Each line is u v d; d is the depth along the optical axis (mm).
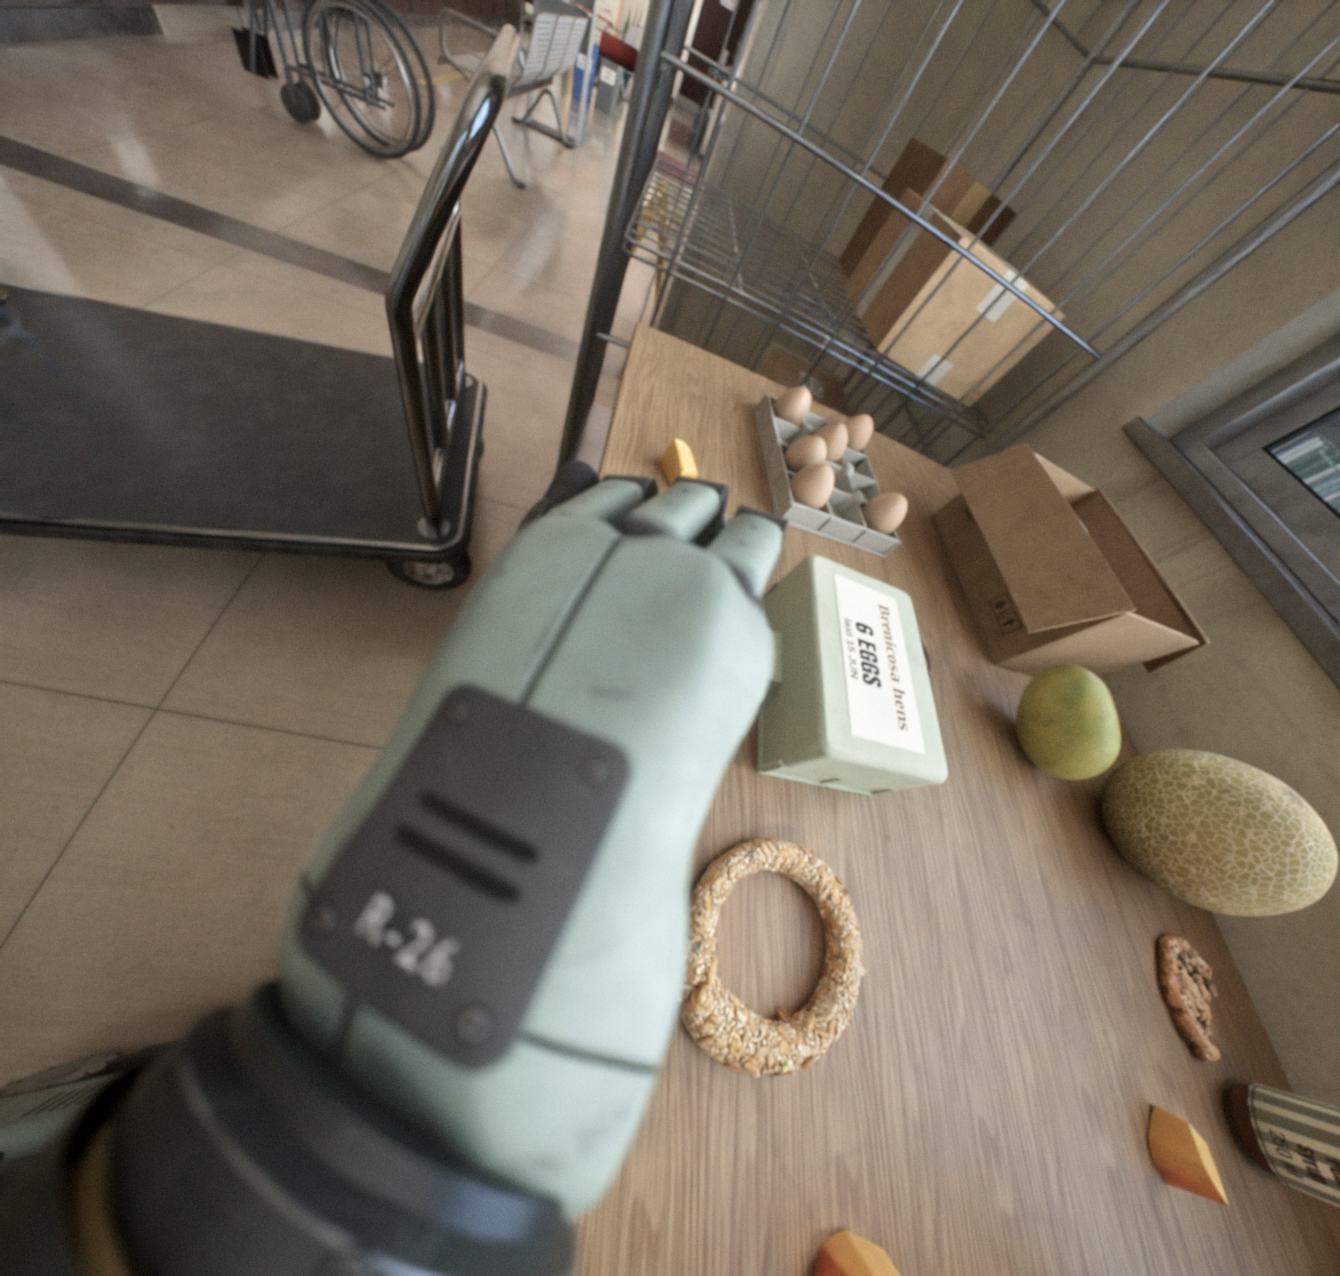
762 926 223
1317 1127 232
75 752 657
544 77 2627
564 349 1787
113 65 1666
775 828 254
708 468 403
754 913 225
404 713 69
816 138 1097
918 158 703
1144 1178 225
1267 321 437
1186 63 553
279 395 832
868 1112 195
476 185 2341
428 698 66
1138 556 432
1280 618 391
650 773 58
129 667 742
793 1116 183
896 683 257
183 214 1365
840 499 434
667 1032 51
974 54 927
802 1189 170
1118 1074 254
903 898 261
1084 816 371
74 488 606
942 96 997
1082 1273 189
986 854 304
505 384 1535
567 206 2667
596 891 51
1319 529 432
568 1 6186
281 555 953
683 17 621
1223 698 420
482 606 73
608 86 4520
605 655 65
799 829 259
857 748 221
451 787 55
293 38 1797
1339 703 344
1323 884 256
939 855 288
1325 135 350
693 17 6348
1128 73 634
